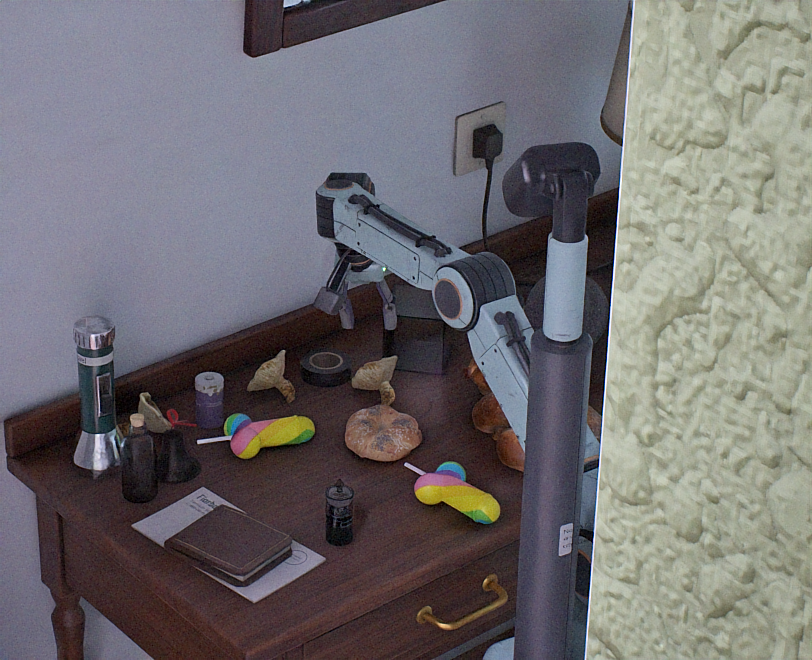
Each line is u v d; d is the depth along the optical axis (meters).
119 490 2.409
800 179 0.246
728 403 0.266
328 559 2.289
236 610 2.212
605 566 0.294
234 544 2.273
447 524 2.344
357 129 2.657
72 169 2.409
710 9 0.250
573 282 1.813
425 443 2.489
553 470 1.884
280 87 2.555
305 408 2.560
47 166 2.386
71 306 2.479
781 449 0.260
